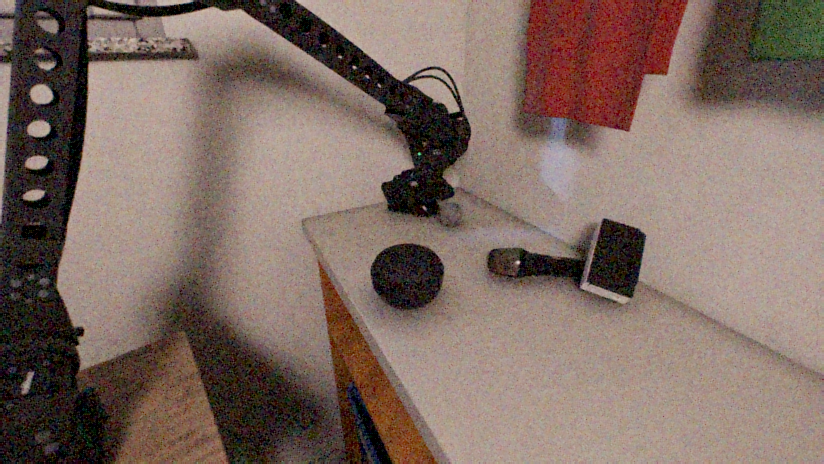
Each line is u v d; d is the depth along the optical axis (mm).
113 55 554
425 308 516
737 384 394
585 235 644
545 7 529
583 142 608
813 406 369
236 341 843
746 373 407
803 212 390
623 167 556
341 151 782
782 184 400
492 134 804
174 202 671
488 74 774
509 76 722
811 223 387
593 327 476
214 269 754
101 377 484
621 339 456
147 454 391
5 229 277
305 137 735
